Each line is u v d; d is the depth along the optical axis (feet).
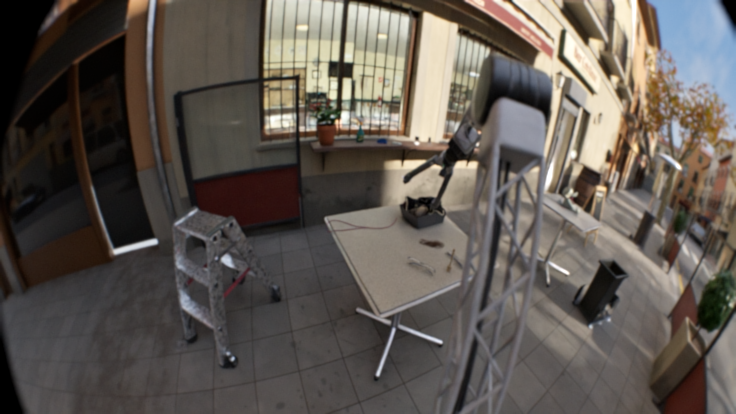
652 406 2.833
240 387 3.601
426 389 4.204
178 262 3.520
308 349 4.628
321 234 8.182
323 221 8.719
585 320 5.790
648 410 2.805
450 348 1.277
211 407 3.083
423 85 7.703
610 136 19.042
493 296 6.528
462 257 3.680
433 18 6.439
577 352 4.837
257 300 5.436
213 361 3.842
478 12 6.812
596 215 9.602
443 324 5.589
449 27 6.825
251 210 6.951
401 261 3.438
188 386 3.208
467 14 6.733
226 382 3.586
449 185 10.739
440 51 7.243
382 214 4.547
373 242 3.751
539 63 9.353
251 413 3.269
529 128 0.969
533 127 0.967
